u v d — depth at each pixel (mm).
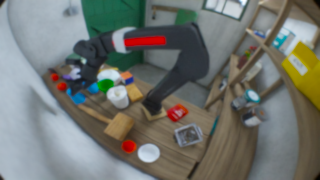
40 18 339
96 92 548
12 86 103
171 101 566
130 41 196
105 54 244
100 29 920
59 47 633
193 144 419
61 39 606
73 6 489
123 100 437
